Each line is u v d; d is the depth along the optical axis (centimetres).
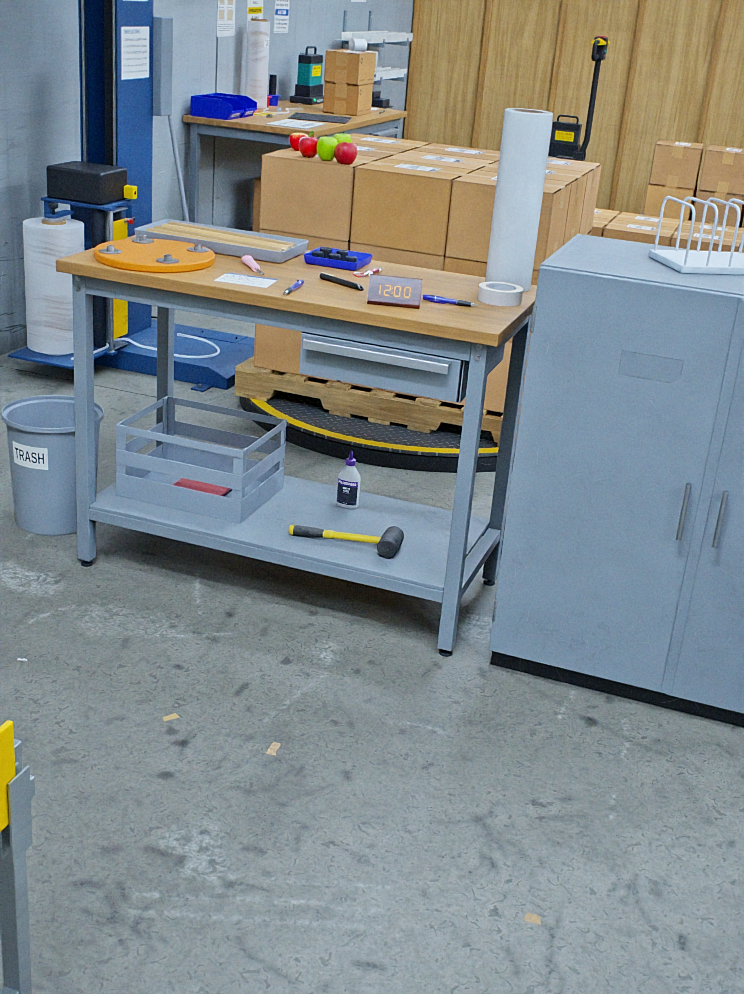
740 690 294.8
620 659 303.0
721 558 284.9
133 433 344.4
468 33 940.3
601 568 296.3
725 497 275.0
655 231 673.2
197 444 338.3
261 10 701.4
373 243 444.3
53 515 368.8
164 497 348.4
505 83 943.7
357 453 445.9
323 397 469.4
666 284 269.4
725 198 827.0
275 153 453.1
